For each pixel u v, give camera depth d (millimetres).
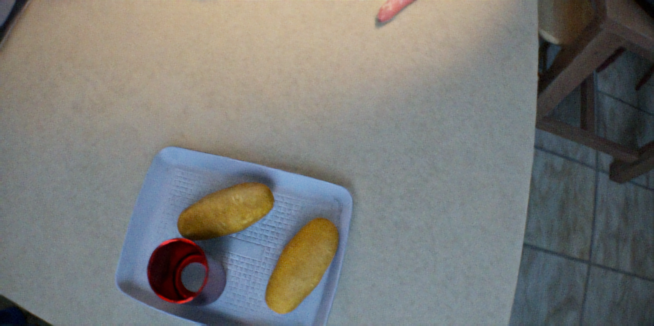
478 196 571
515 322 1189
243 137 591
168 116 599
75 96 609
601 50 809
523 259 1256
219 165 564
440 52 649
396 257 541
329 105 611
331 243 499
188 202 556
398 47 649
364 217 557
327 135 595
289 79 624
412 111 611
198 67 628
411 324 512
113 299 509
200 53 637
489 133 604
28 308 495
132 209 551
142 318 503
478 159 589
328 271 530
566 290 1222
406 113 610
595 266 1250
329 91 618
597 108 1460
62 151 576
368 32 657
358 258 539
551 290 1223
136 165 572
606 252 1266
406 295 524
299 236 503
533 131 608
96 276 517
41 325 1132
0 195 549
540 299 1213
